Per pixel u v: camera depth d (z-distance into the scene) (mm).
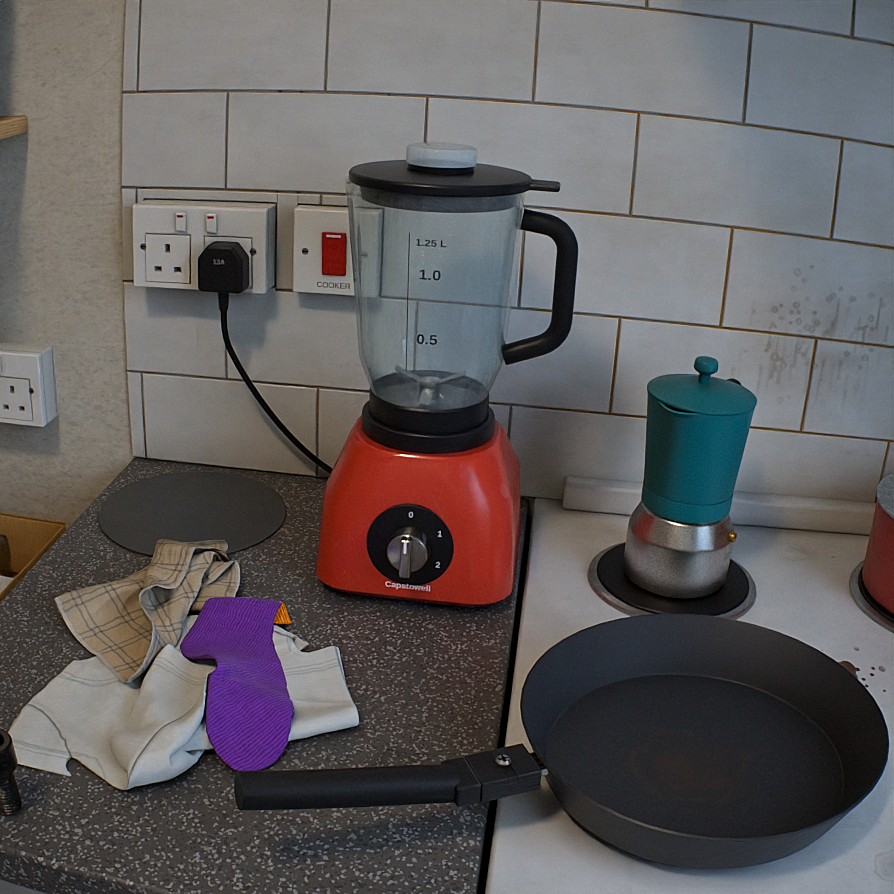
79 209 1058
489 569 878
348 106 983
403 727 742
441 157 992
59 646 797
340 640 844
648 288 1015
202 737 688
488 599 885
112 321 1101
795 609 915
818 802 647
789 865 607
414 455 867
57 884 578
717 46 919
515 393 1072
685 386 875
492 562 877
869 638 868
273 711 711
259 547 981
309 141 1000
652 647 793
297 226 1014
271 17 957
